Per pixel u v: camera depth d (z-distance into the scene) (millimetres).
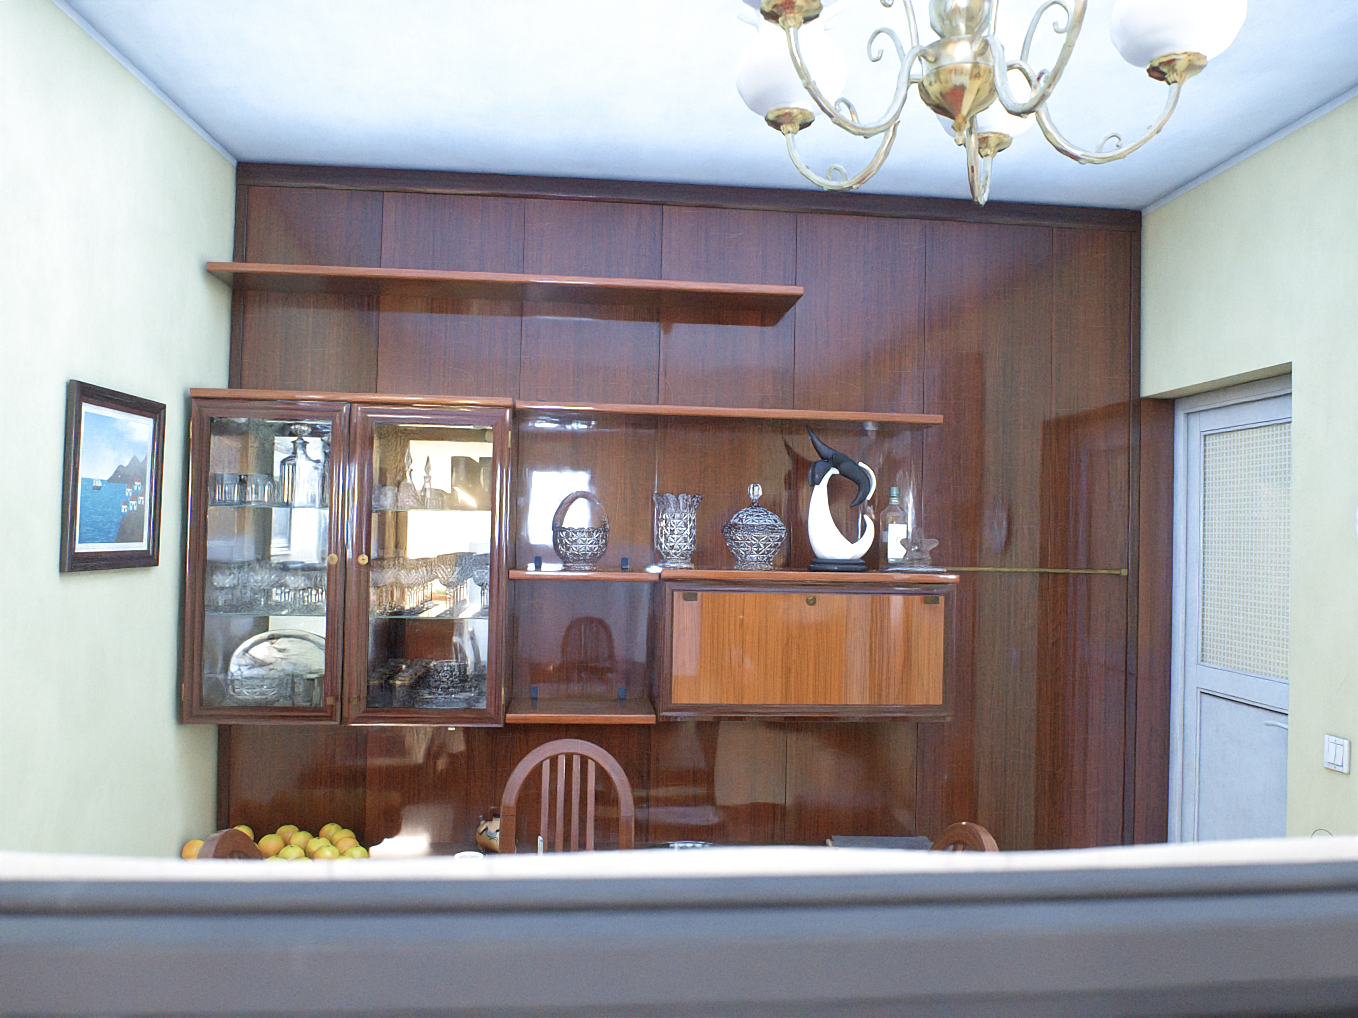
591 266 3373
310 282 3142
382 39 2433
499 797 3312
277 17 2330
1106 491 3528
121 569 2598
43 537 2247
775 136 2990
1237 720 3205
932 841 3445
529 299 3322
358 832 3267
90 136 2390
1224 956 220
